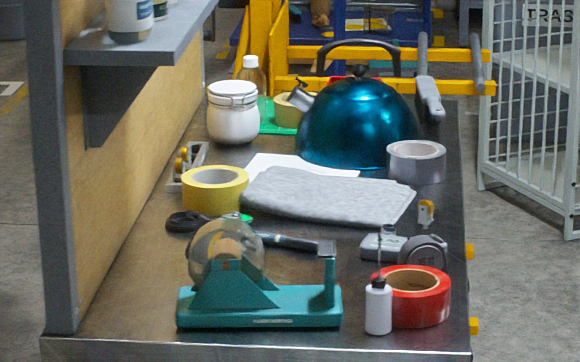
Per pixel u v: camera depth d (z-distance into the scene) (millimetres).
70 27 1853
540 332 3824
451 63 6506
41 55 1783
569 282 4139
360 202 2361
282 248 2211
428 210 2265
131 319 1968
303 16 6602
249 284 1929
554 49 4812
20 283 4163
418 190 2455
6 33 6983
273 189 2366
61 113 1822
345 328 1937
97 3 2002
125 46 1829
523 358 3678
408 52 3660
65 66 1834
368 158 2551
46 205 1856
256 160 2613
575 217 4640
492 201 4788
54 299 1904
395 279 2006
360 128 2548
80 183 1936
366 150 2548
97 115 1951
